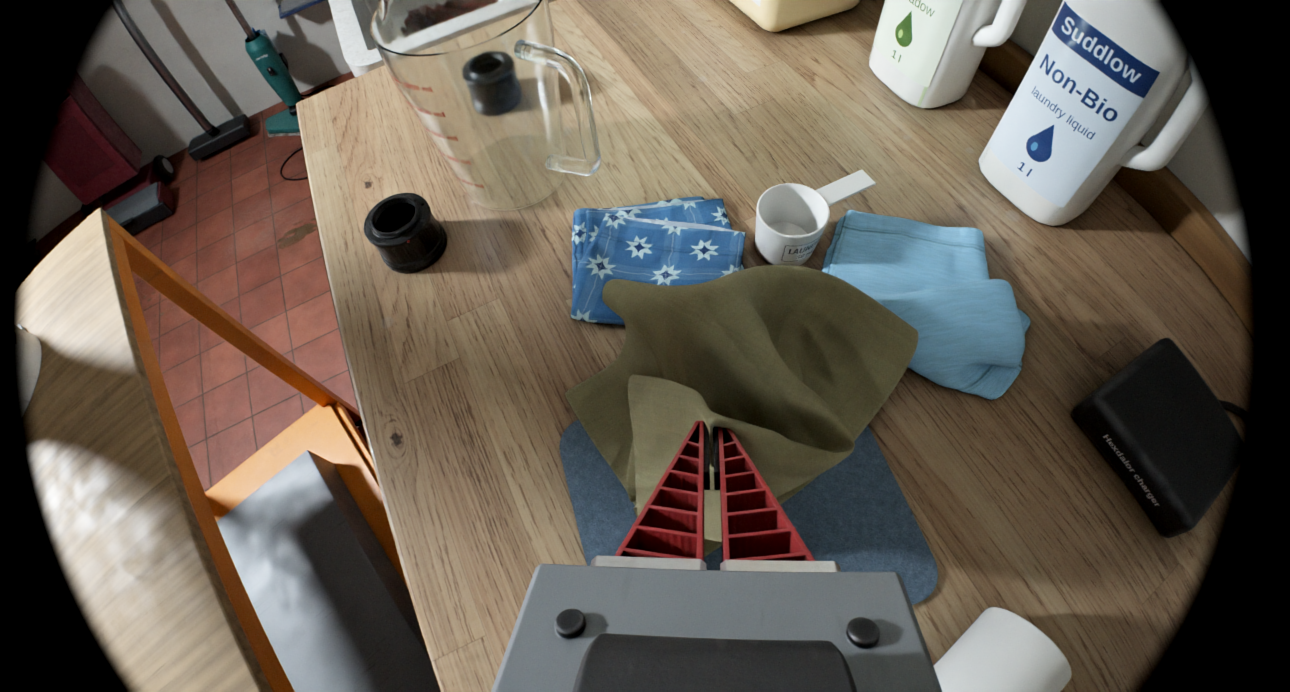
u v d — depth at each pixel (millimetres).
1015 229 391
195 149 1881
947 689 222
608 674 74
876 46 467
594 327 376
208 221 1777
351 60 567
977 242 372
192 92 1867
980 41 391
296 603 916
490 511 320
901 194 414
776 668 74
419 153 479
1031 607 269
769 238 364
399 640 879
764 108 472
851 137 448
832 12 525
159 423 498
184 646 384
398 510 324
